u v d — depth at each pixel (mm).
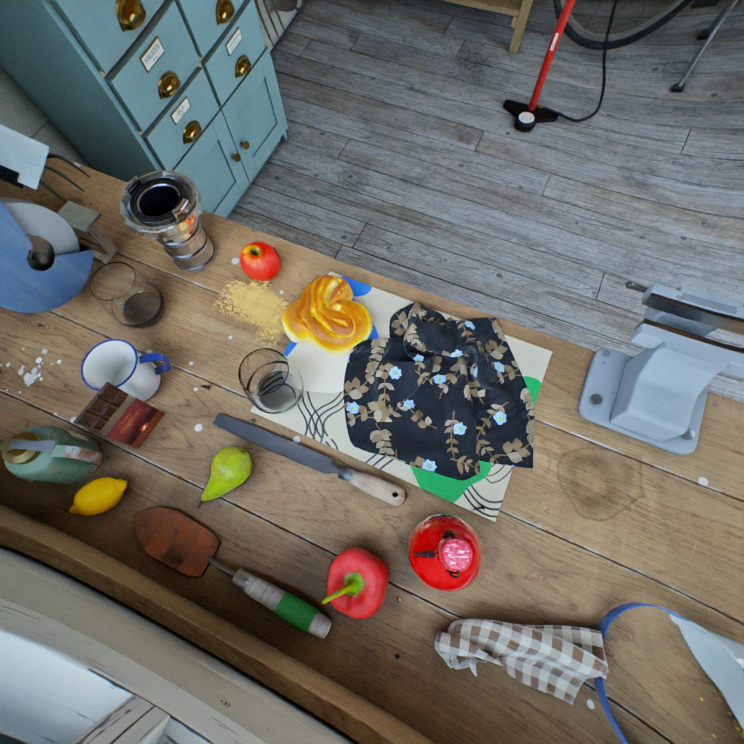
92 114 1355
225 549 625
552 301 1743
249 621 590
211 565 618
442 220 1918
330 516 635
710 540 606
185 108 1457
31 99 1450
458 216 1916
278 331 751
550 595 587
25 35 1217
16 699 396
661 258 1796
